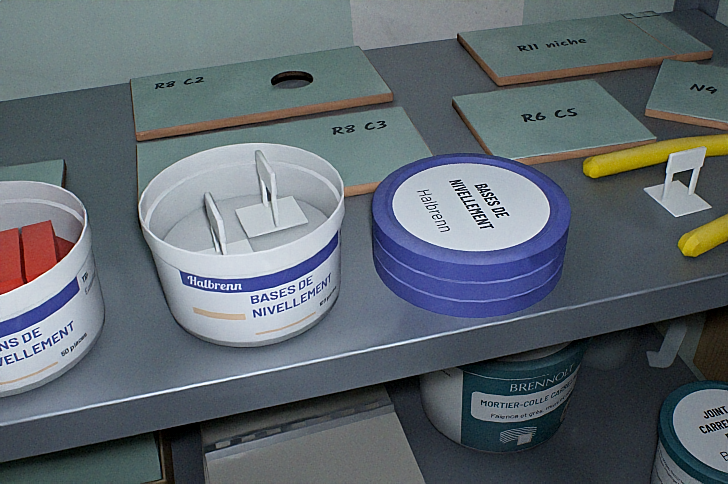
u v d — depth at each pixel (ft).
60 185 1.729
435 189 1.502
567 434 2.729
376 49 2.333
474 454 2.674
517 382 2.420
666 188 1.627
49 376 1.270
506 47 2.256
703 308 1.501
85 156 1.878
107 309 1.429
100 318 1.358
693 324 3.588
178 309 1.333
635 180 1.724
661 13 2.515
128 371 1.302
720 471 2.204
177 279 1.273
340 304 1.423
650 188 1.688
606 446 2.681
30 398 1.259
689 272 1.466
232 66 2.203
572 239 1.559
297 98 2.030
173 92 2.082
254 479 2.511
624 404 2.829
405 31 2.389
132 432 1.298
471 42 2.291
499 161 1.568
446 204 1.460
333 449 2.599
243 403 1.325
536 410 2.532
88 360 1.325
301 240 1.226
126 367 1.310
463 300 1.365
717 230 1.490
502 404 2.489
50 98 2.139
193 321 1.321
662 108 1.934
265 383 1.311
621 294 1.423
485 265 1.314
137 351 1.340
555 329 1.422
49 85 2.204
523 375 2.379
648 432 2.723
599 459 2.639
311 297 1.319
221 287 1.242
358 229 1.606
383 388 2.810
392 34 2.384
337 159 1.779
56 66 2.179
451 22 2.411
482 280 1.333
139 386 1.275
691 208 1.624
